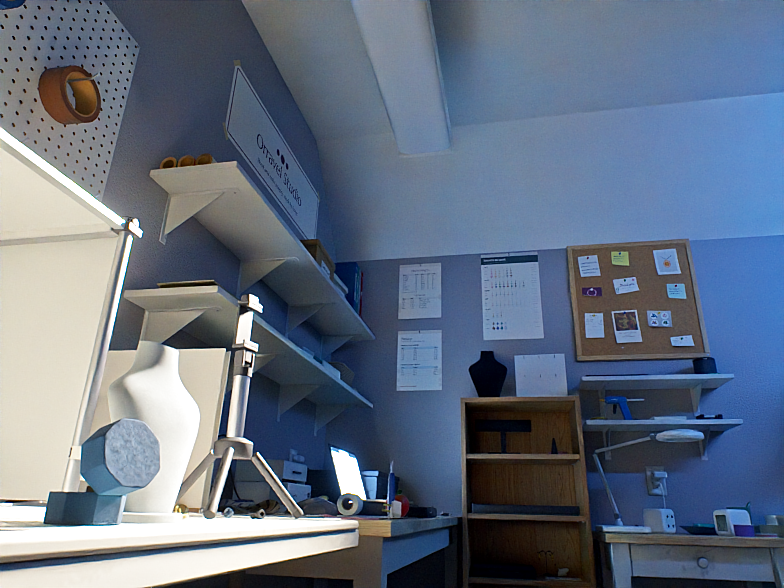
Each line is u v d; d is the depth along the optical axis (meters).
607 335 2.558
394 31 1.567
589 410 2.468
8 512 0.508
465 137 2.625
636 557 1.902
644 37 2.095
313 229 2.637
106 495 0.439
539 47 2.155
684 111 2.431
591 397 2.486
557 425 2.445
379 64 1.690
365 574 0.996
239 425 0.767
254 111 2.053
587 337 2.568
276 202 2.218
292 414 2.275
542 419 2.467
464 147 2.644
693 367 2.445
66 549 0.326
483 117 2.548
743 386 2.377
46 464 0.631
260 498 1.605
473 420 2.525
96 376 0.645
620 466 2.362
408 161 2.713
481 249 2.835
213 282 1.319
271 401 2.080
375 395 2.687
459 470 2.487
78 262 0.727
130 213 1.337
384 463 2.563
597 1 1.954
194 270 1.604
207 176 1.411
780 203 2.519
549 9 1.991
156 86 1.464
